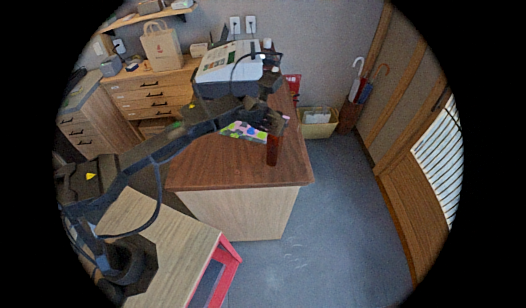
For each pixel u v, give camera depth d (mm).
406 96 1220
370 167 1737
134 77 1271
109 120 1438
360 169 1726
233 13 1225
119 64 1323
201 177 638
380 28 1290
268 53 400
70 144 1422
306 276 1196
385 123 1492
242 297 1126
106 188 261
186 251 561
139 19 1017
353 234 1358
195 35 1332
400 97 1276
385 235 1335
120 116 1583
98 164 313
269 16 1253
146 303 462
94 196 254
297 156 686
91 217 1455
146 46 1115
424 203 1131
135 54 1396
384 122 1496
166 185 620
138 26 1220
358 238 1336
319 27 1319
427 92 1019
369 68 1591
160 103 1497
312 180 888
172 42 1115
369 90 1534
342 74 1654
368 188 1597
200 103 346
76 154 1566
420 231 1151
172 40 1106
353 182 1641
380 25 1270
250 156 691
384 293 1082
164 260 543
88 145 1431
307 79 1694
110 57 1263
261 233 1192
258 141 736
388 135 1465
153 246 561
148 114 1581
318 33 1356
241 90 875
